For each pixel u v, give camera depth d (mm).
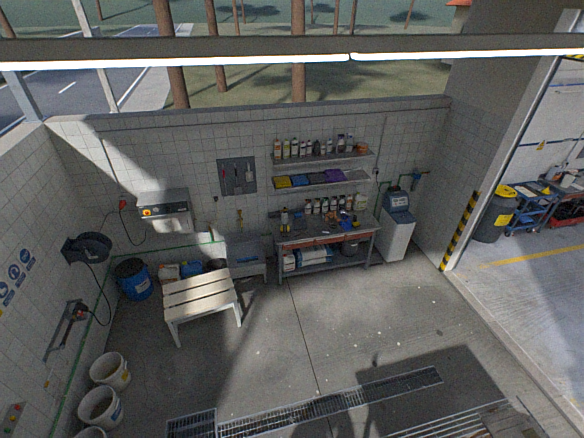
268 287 4293
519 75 2987
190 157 3495
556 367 3412
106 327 3641
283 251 4253
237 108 3381
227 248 4305
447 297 4193
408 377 3314
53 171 2982
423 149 4267
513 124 3171
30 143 2687
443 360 3460
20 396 2185
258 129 3493
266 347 3559
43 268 2631
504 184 5157
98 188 3448
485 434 2251
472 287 4345
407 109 3816
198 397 3106
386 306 4056
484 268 4657
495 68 3231
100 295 3506
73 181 3331
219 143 3479
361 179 3975
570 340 3687
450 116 3956
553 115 4483
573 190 4893
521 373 3352
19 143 2542
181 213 3560
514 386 3238
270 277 4447
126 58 995
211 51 1042
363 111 3683
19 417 2021
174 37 1011
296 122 3513
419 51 1222
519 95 3014
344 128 3761
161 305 4019
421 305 4078
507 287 4355
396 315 3943
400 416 2990
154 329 3729
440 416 2995
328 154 3784
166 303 3348
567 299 4194
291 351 3523
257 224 4348
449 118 3978
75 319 2931
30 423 2242
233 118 3346
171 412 2991
